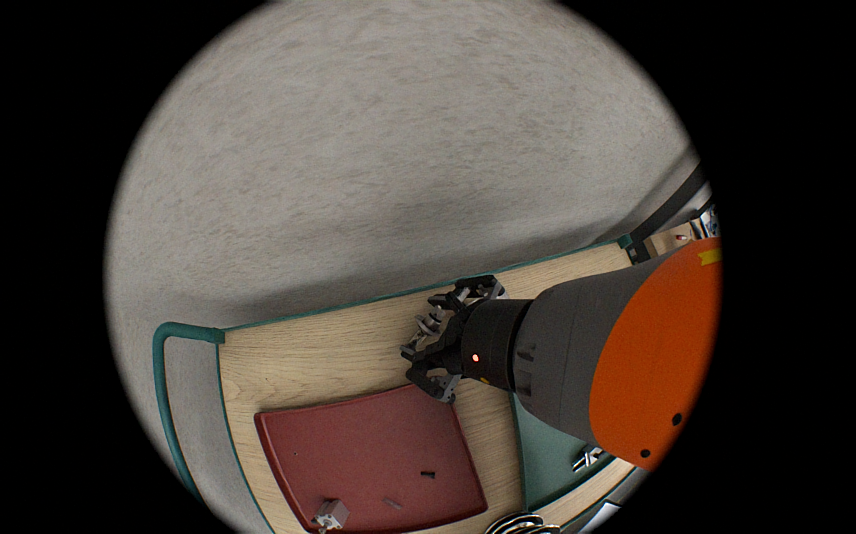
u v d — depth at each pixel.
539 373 0.092
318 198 0.181
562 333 0.087
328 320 0.305
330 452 0.230
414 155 0.164
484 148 0.169
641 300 0.056
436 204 0.233
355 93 0.103
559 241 0.437
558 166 0.201
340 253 0.280
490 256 0.421
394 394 0.265
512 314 0.137
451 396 0.177
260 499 0.174
